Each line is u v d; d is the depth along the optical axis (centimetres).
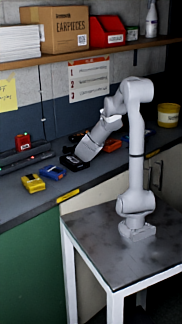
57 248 134.1
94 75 179.6
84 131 182.3
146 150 157.4
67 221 114.0
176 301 187.8
